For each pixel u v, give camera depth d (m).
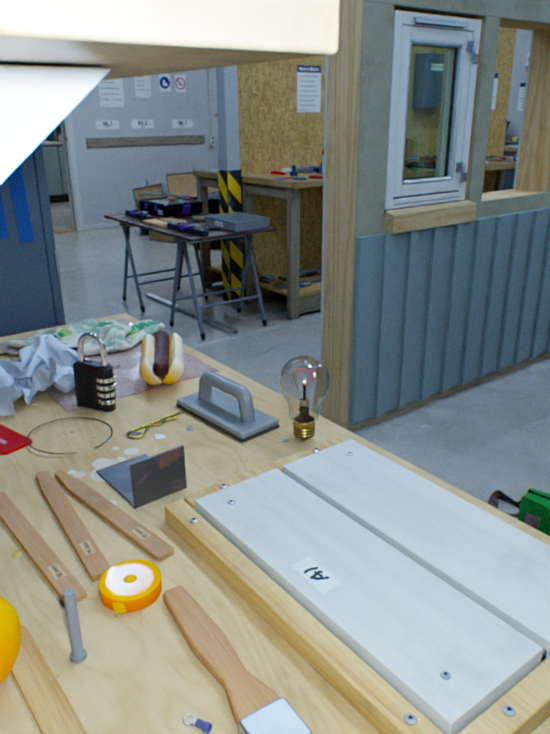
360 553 0.531
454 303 2.842
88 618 0.503
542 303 3.280
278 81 4.308
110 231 7.557
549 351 3.461
